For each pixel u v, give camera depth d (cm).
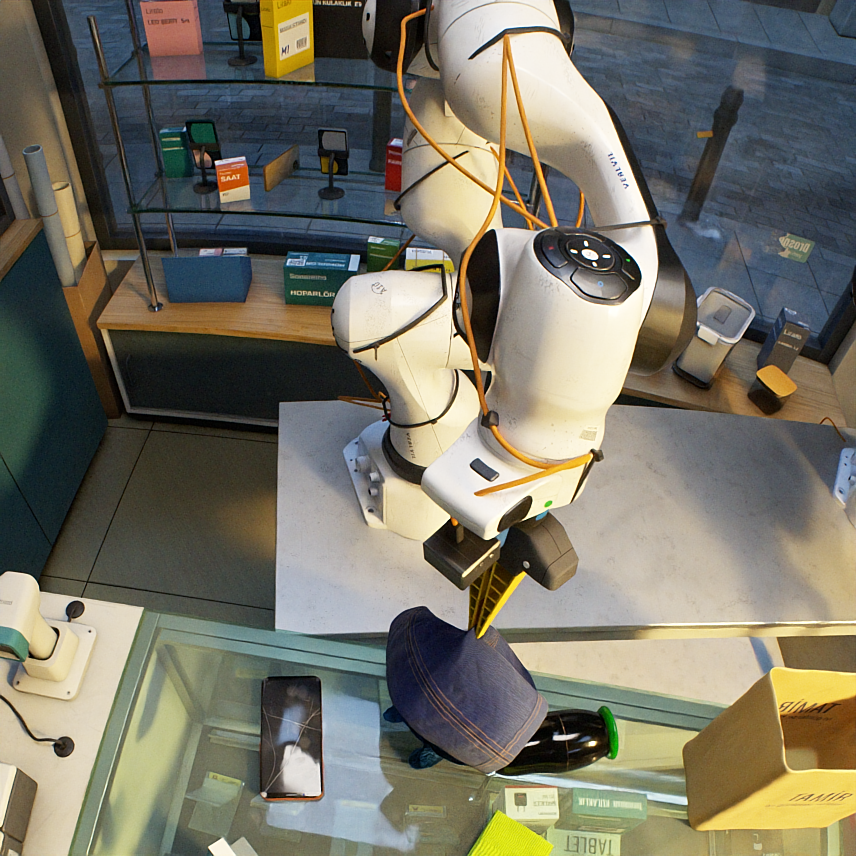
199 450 227.4
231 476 222.9
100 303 202.8
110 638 92.2
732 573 103.6
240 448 227.8
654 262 45.6
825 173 348.1
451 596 100.4
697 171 274.4
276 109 342.9
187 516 216.2
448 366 77.7
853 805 73.8
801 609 101.4
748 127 368.4
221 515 216.5
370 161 306.1
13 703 88.1
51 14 138.5
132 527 214.4
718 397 181.1
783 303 278.6
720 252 292.7
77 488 209.7
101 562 209.0
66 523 215.0
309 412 114.4
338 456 110.5
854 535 108.1
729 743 74.6
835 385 195.1
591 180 50.0
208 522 215.3
